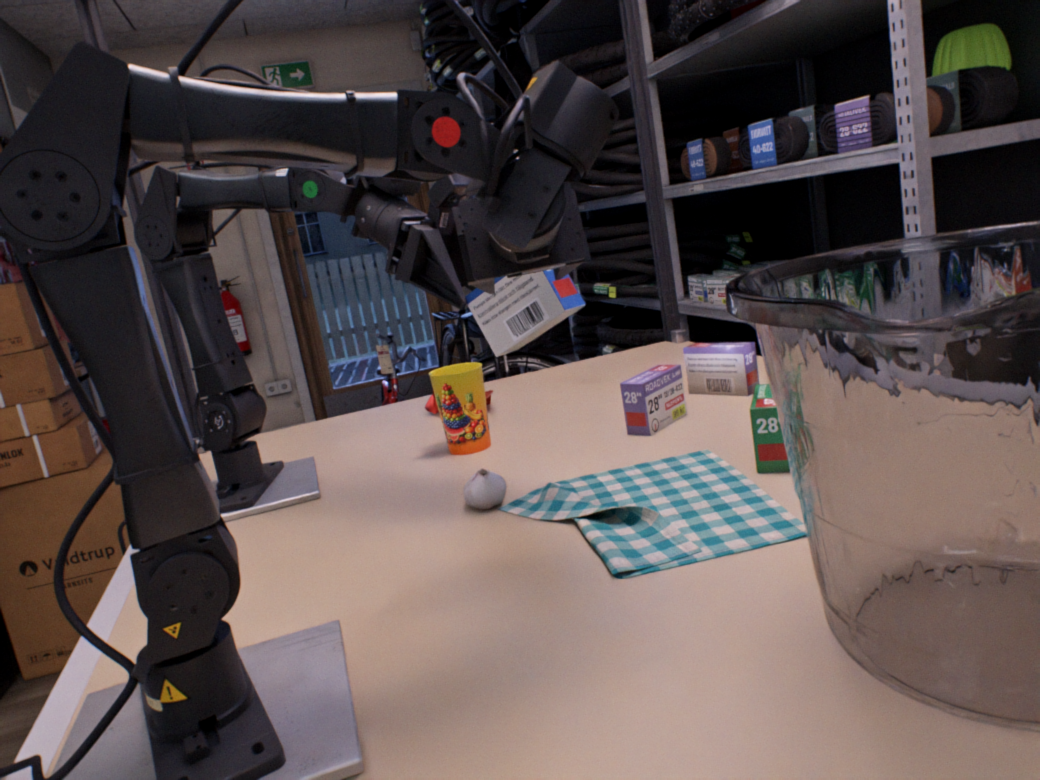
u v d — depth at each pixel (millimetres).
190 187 1020
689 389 1293
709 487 878
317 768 500
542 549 794
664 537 766
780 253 2917
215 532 531
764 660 550
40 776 505
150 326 512
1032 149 1859
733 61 2313
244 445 1131
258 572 861
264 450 1412
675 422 1150
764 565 684
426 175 580
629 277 2685
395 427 1415
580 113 594
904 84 1418
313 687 594
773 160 1929
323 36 5115
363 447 1314
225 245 5128
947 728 456
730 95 3007
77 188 470
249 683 583
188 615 524
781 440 878
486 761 496
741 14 1843
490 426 1308
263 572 859
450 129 553
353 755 507
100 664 712
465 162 560
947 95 1574
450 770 493
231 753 514
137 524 510
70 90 463
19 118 3830
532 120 588
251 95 508
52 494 2480
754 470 909
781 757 456
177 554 522
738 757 462
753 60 2361
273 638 705
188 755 509
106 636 774
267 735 527
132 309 495
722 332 2570
